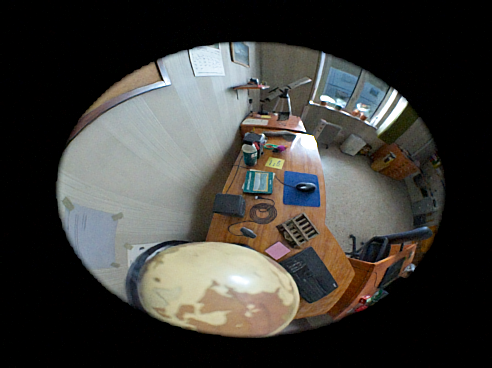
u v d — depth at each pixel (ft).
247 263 0.379
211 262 0.332
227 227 1.422
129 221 0.569
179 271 0.237
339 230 3.274
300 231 1.302
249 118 2.801
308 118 4.536
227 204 1.034
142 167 0.667
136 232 0.624
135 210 0.648
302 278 0.915
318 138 4.950
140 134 0.504
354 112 2.658
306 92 2.743
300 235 1.296
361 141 3.743
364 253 1.550
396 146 2.541
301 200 1.563
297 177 1.754
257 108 4.016
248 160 1.699
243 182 1.746
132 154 0.522
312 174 1.779
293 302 0.178
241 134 3.156
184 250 0.400
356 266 1.158
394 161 3.058
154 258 0.305
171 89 0.413
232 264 0.346
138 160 0.602
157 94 0.348
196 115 1.019
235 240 1.332
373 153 4.947
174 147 0.968
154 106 0.435
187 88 0.554
